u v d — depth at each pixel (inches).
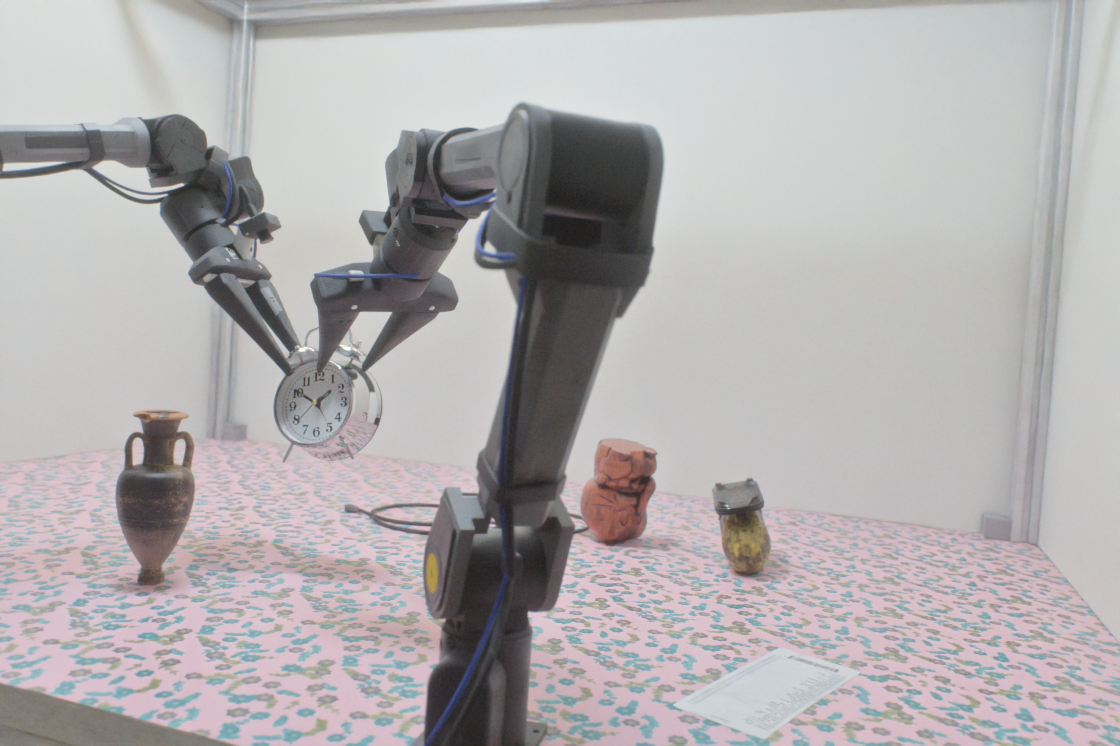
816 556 50.19
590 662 31.60
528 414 21.07
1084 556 45.20
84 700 25.84
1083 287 50.32
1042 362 57.60
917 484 61.46
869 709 29.14
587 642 33.62
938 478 61.02
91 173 39.14
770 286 64.68
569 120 19.72
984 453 60.06
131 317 70.57
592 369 20.86
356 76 76.03
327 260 77.08
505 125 20.56
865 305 62.53
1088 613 42.38
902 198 61.69
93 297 67.03
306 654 30.51
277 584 38.13
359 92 75.94
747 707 28.56
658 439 67.48
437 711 22.76
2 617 32.00
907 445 61.66
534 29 70.64
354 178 76.15
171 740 24.57
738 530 44.80
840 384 63.11
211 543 44.02
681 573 44.51
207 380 79.10
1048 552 54.08
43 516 47.08
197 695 26.70
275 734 24.57
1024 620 40.49
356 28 76.01
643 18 67.70
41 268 62.72
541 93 70.47
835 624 37.95
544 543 24.44
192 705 26.00
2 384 60.59
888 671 32.76
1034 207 58.99
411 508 55.53
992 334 59.86
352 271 33.39
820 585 44.07
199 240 40.66
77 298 65.71
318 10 75.41
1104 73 49.36
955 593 44.33
